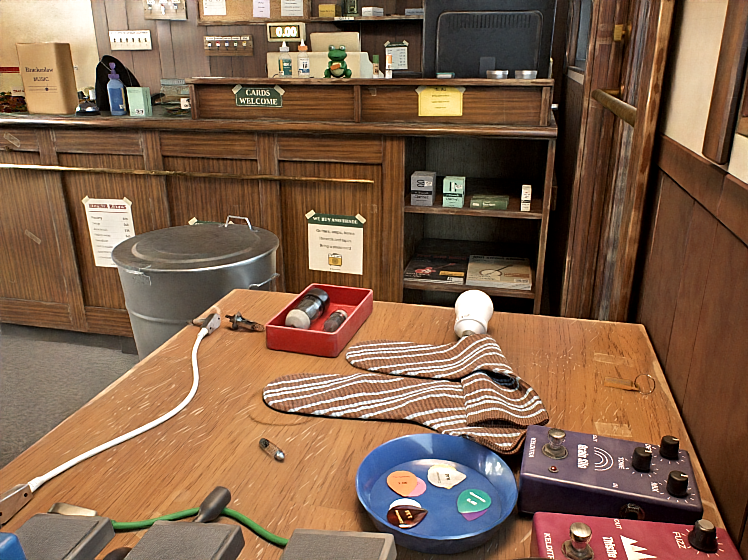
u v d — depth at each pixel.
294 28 2.072
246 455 0.503
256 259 1.556
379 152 1.898
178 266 1.486
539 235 1.947
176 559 0.318
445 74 1.823
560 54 3.426
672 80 0.711
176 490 0.463
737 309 0.444
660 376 0.625
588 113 1.595
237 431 0.536
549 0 1.837
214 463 0.494
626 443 0.455
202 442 0.521
